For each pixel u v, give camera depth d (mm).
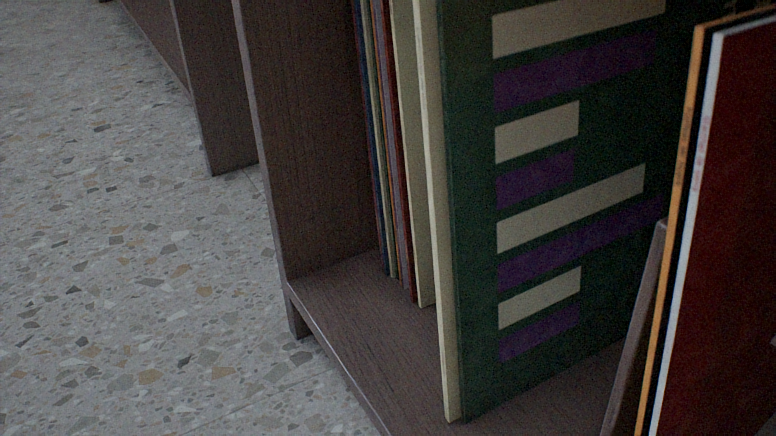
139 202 858
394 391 491
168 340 651
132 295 708
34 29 1464
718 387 340
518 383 476
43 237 802
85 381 611
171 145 982
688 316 291
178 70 914
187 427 565
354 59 514
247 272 733
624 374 346
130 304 697
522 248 419
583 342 497
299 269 598
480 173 375
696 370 318
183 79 887
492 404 470
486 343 439
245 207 839
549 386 488
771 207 289
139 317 680
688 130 249
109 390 601
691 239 265
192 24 781
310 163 544
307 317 567
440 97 348
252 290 708
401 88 464
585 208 434
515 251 417
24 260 766
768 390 380
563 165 407
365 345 530
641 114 425
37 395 598
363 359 518
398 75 459
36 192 889
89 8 1571
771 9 244
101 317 682
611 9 375
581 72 383
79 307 695
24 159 967
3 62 1303
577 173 417
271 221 571
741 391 359
